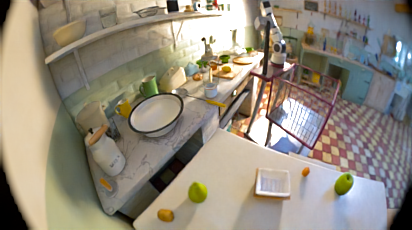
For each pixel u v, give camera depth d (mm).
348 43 1557
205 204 332
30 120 97
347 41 1512
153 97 745
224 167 440
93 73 572
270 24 837
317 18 2016
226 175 412
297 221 226
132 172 413
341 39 1800
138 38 784
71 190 162
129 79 806
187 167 451
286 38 2520
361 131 1114
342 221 144
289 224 228
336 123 1443
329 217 184
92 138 281
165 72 1071
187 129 607
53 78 343
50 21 242
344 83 1862
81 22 326
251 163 438
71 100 467
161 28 922
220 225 272
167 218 270
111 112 726
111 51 643
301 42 2535
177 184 393
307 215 227
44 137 145
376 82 1145
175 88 945
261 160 441
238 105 1453
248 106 1854
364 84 1395
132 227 358
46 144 144
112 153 378
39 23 180
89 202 214
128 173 407
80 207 153
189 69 1112
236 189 364
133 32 739
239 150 495
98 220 188
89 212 177
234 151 494
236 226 264
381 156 584
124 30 677
